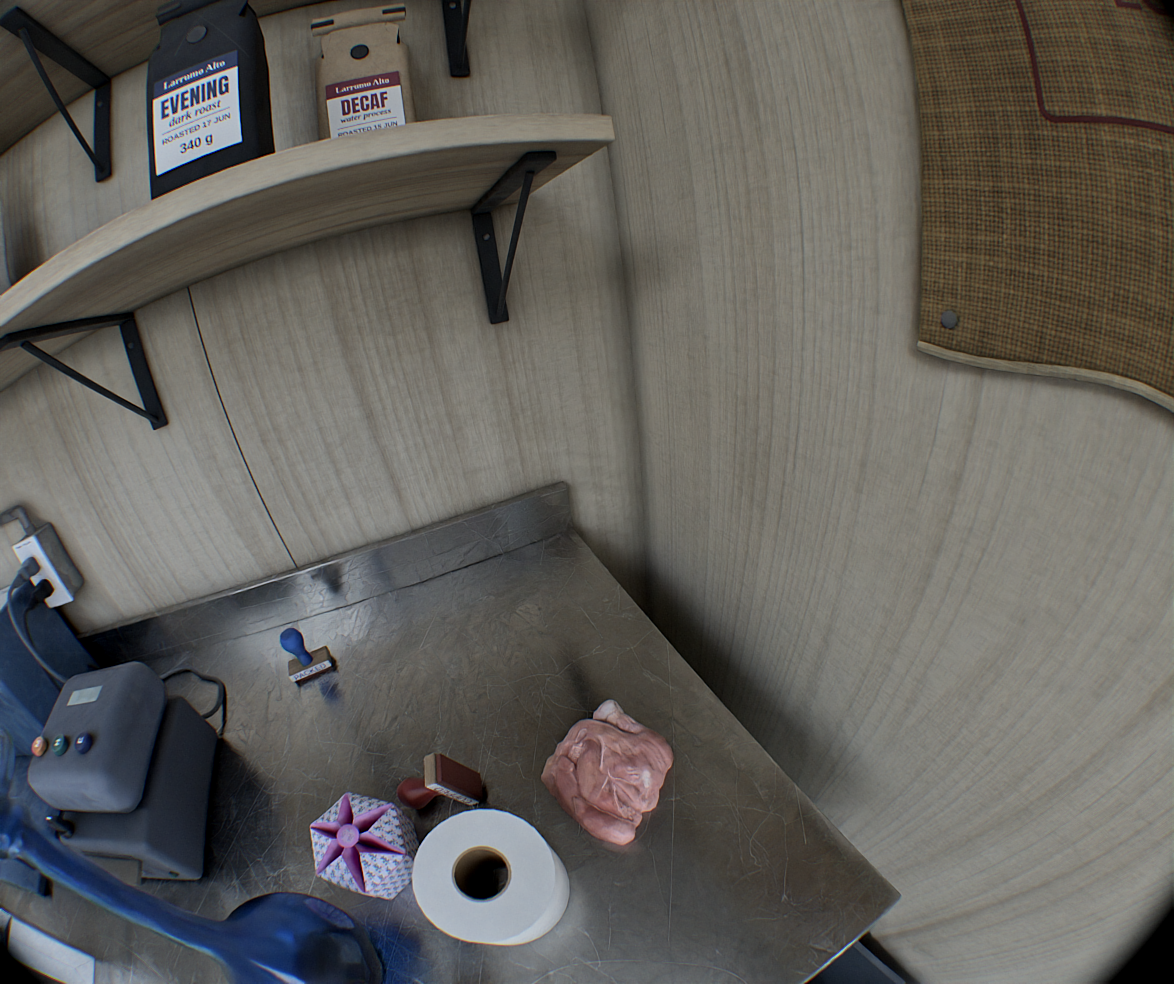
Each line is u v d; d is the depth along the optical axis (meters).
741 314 0.385
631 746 0.310
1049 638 0.156
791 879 0.189
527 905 0.169
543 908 0.166
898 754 0.294
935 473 0.240
